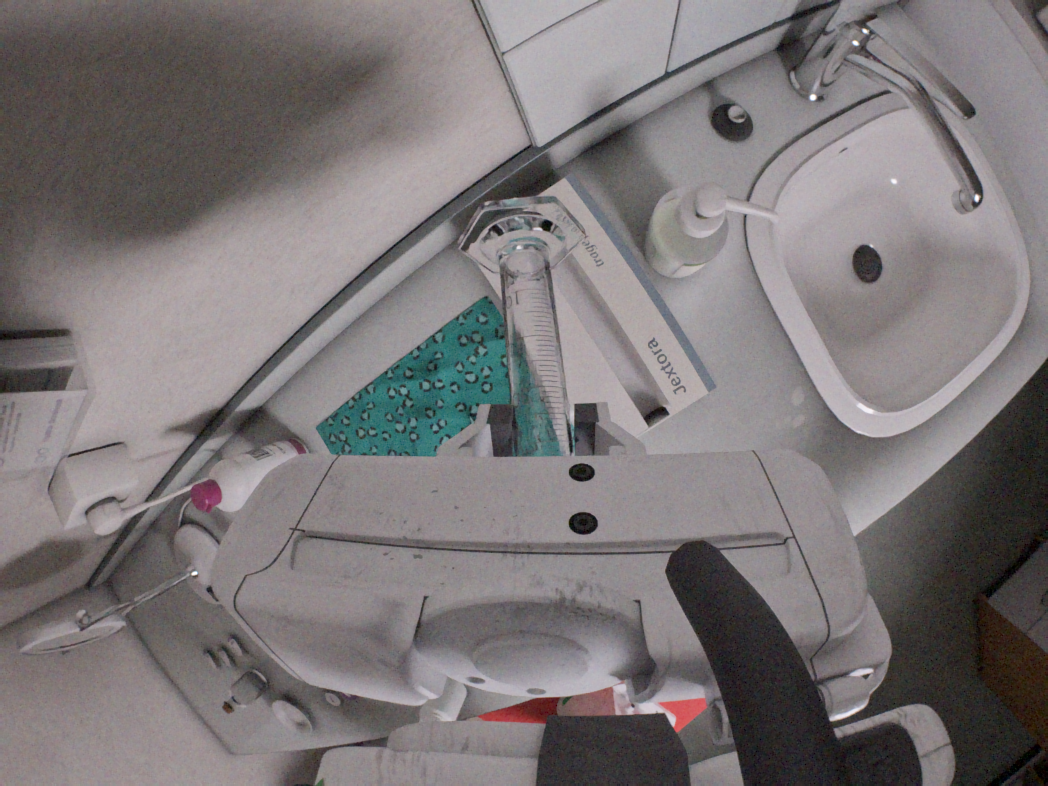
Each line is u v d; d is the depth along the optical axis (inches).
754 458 5.31
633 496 4.97
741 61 14.11
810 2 10.73
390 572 4.36
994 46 8.78
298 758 33.97
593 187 16.62
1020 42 7.00
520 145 14.27
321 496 5.23
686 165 15.79
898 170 16.59
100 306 7.50
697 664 3.36
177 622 25.80
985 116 12.54
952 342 15.77
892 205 17.87
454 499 5.12
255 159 7.66
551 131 13.63
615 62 11.08
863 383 17.74
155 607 26.28
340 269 15.06
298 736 24.99
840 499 16.36
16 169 3.24
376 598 3.57
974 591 40.49
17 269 4.60
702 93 15.12
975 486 39.38
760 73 14.42
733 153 15.33
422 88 8.86
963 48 10.83
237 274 10.97
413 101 9.14
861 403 15.44
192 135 5.87
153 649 27.77
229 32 4.48
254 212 9.21
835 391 15.72
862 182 17.87
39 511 11.50
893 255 18.36
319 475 5.57
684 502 4.82
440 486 5.32
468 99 10.24
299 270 13.21
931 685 43.18
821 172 16.46
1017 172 12.53
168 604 25.67
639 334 14.29
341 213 11.88
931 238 17.24
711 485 5.00
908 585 42.88
